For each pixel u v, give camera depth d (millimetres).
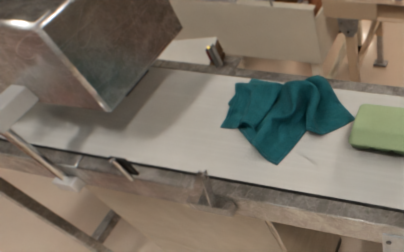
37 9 625
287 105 856
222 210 780
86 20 676
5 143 901
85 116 929
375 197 739
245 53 1763
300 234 1129
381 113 763
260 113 862
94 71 709
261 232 978
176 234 1172
